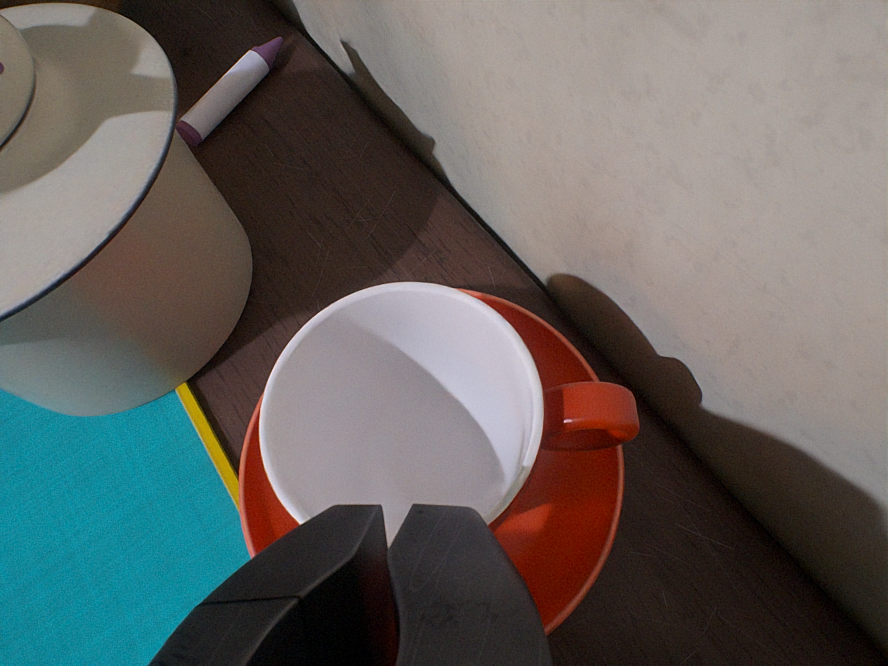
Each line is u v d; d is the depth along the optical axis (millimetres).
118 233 216
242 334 306
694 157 161
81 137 211
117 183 202
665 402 268
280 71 387
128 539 262
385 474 249
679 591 234
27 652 247
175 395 290
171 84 224
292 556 121
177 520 264
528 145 237
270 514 246
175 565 255
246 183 349
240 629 99
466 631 96
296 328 304
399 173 340
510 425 227
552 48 187
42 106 209
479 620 98
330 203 336
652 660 225
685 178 169
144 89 221
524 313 264
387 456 253
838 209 132
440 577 111
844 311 148
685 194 173
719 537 241
